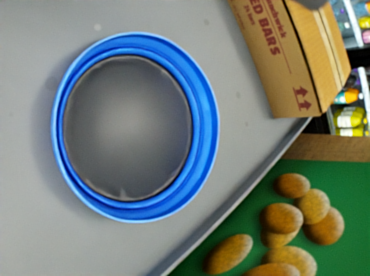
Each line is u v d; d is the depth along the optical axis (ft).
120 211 0.838
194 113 1.043
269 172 1.734
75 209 0.782
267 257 1.099
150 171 0.941
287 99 1.304
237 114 1.241
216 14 1.167
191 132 1.059
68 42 0.763
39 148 0.715
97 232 0.825
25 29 0.668
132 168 0.896
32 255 0.679
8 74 0.646
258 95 1.344
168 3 1.001
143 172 0.923
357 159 1.403
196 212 1.087
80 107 0.786
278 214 1.331
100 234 0.831
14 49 0.652
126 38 0.817
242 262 1.137
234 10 1.226
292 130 1.511
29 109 0.694
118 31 0.872
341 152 1.549
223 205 1.148
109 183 0.847
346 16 5.743
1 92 0.636
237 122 1.240
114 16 0.859
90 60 0.775
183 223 1.046
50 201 0.732
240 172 1.253
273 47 1.199
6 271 0.615
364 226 0.964
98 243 0.825
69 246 0.761
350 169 1.357
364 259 0.819
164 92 0.979
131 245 0.902
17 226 0.658
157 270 0.922
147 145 0.929
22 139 0.682
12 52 0.649
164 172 0.980
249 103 1.297
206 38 1.126
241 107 1.259
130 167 0.891
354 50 4.493
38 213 0.705
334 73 1.291
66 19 0.752
